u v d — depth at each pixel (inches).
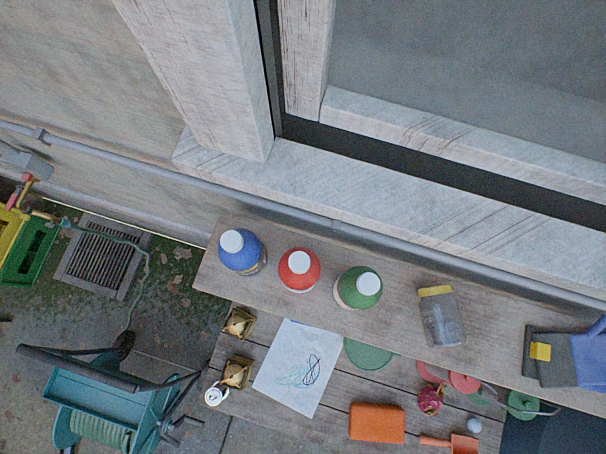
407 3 30.33
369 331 28.28
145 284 80.06
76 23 13.59
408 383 44.95
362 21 33.56
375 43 35.08
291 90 17.49
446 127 17.75
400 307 28.78
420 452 43.02
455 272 33.56
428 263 33.51
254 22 11.23
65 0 12.60
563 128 33.07
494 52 32.32
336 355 45.64
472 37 31.54
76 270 79.00
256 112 14.42
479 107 33.48
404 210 18.50
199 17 9.77
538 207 31.10
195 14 9.70
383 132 18.57
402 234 19.02
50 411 73.29
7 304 78.49
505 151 17.48
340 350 45.66
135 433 51.50
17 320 77.69
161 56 12.14
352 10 32.72
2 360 75.59
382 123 17.86
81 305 78.70
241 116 14.56
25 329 77.25
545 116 33.35
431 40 33.22
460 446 42.79
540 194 31.40
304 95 17.56
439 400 41.90
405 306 28.80
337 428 43.56
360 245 34.63
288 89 17.49
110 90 18.34
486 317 28.67
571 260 17.97
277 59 34.46
